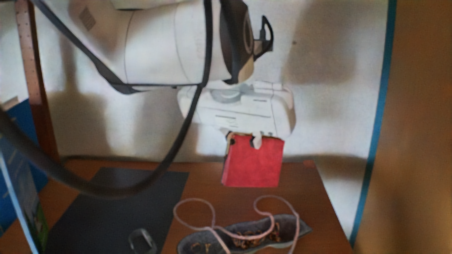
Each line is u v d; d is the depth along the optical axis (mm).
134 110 971
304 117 971
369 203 1006
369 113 963
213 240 605
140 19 331
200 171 902
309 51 898
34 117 841
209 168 918
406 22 748
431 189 582
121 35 324
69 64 919
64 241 612
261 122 496
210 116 542
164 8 333
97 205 739
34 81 802
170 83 355
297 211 727
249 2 851
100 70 333
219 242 601
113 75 340
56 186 809
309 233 654
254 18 867
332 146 1006
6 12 856
